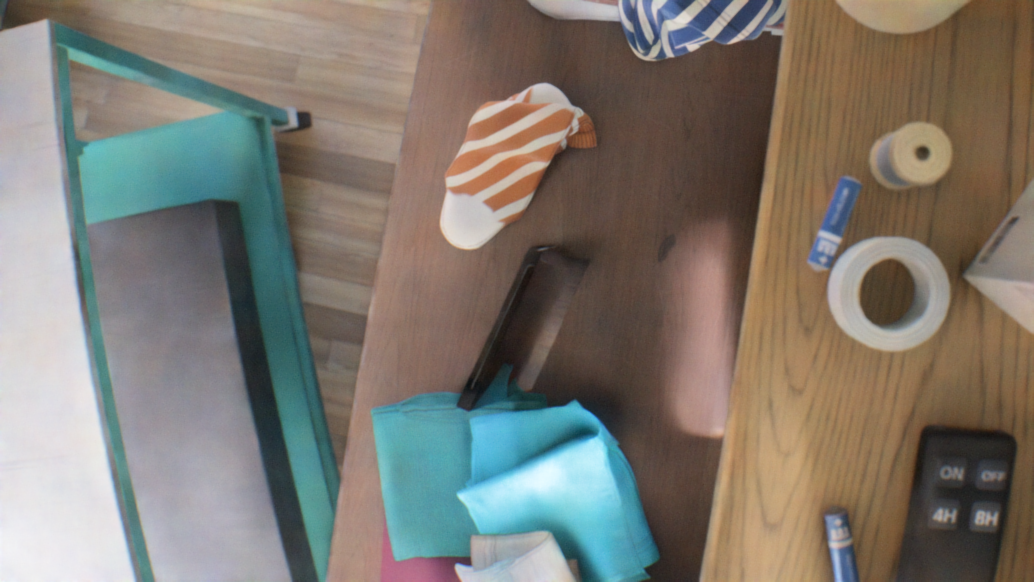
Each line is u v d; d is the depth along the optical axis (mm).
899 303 405
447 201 844
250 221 1468
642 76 876
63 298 854
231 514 1257
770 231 414
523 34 887
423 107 871
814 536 379
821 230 407
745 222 842
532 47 884
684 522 775
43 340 842
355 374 1613
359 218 1684
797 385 397
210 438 1286
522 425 778
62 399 828
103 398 846
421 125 867
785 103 428
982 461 368
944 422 391
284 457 1356
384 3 1785
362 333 1631
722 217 844
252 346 1371
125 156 1495
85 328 851
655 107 869
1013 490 382
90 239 1362
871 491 384
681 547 769
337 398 1601
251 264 1451
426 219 845
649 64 879
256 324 1410
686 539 771
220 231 1376
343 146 1717
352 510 778
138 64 1119
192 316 1333
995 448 370
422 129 866
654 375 809
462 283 831
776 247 412
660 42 814
